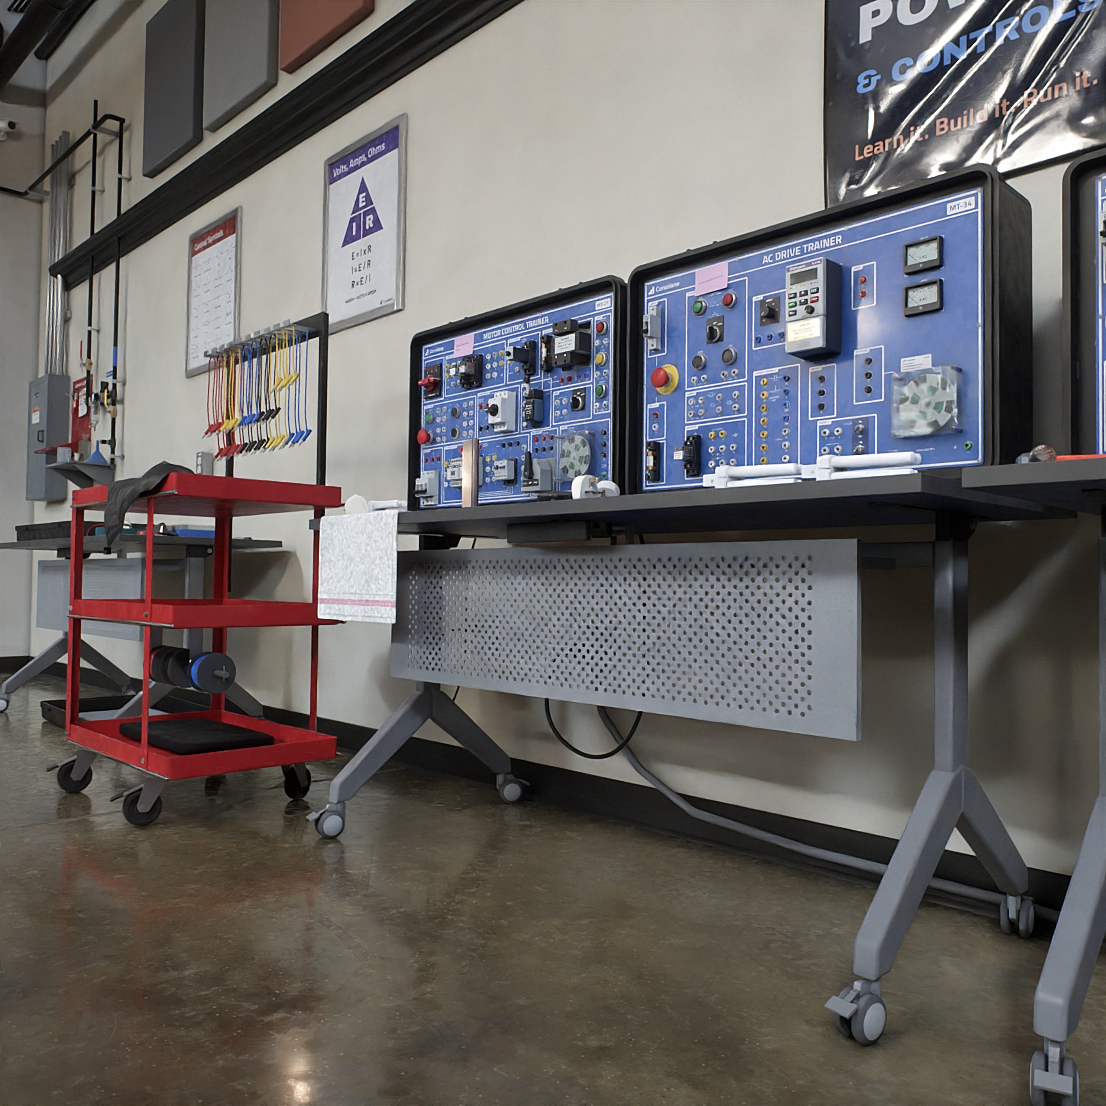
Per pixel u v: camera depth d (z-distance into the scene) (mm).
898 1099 1118
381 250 3259
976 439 1454
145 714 2275
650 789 2338
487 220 2864
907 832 1382
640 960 1520
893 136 1922
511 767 2706
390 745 2323
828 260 1598
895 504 1382
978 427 1452
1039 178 1732
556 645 1863
